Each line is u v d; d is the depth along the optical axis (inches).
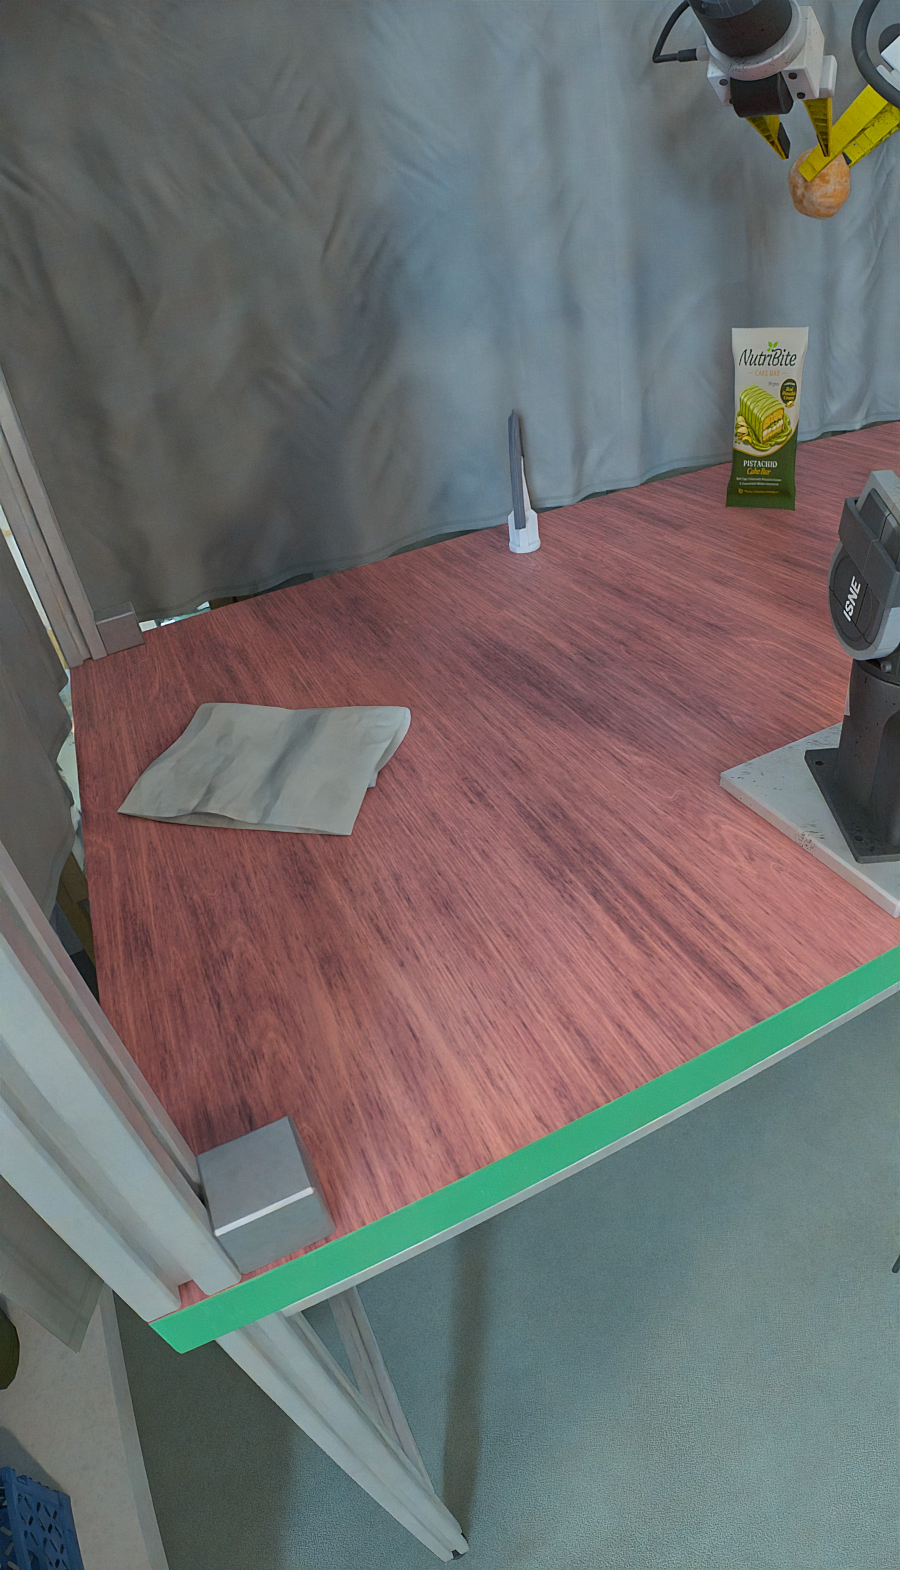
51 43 22.37
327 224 28.60
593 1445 32.89
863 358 41.49
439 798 20.79
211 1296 11.50
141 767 24.22
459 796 20.74
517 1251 40.56
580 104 29.84
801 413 41.96
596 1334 36.73
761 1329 35.67
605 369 36.29
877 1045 46.86
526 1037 14.53
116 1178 9.39
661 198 33.45
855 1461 30.45
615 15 28.08
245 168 26.71
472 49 27.24
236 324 29.74
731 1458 31.55
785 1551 28.21
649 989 15.00
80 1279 11.26
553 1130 13.00
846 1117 43.57
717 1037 13.95
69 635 30.55
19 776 19.17
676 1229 40.24
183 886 19.38
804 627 25.46
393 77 27.02
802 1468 30.69
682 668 24.41
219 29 23.95
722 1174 42.20
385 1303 39.28
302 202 27.71
